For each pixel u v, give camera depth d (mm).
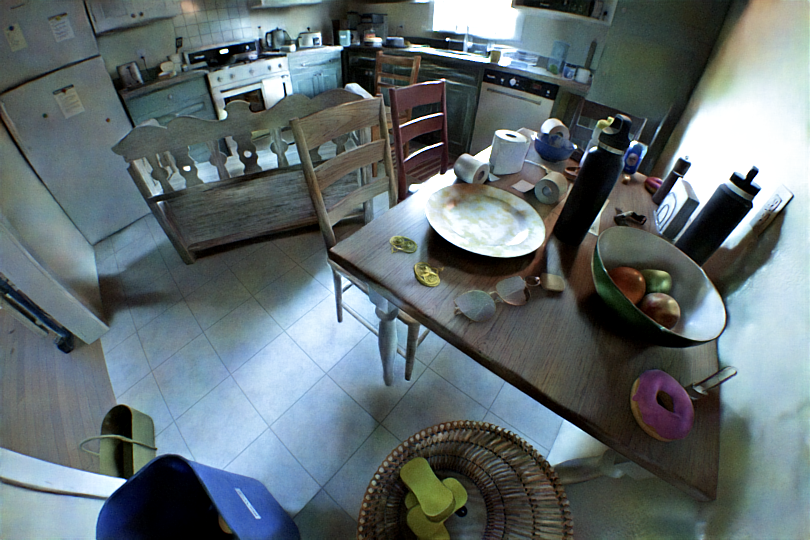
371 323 1252
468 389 1047
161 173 1050
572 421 316
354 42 2783
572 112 2067
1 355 843
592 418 301
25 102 804
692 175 824
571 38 1730
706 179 694
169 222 1239
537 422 947
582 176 455
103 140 1277
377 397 1014
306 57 2270
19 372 817
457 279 467
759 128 440
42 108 897
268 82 2022
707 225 455
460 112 2194
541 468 513
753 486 175
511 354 370
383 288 450
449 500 590
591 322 409
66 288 865
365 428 928
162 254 1503
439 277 468
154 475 457
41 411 733
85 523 323
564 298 444
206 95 1784
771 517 130
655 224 637
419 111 2443
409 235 544
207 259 1490
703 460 241
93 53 988
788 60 328
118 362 982
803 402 166
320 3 2500
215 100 1820
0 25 517
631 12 1067
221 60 1714
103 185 1394
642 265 451
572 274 486
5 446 571
